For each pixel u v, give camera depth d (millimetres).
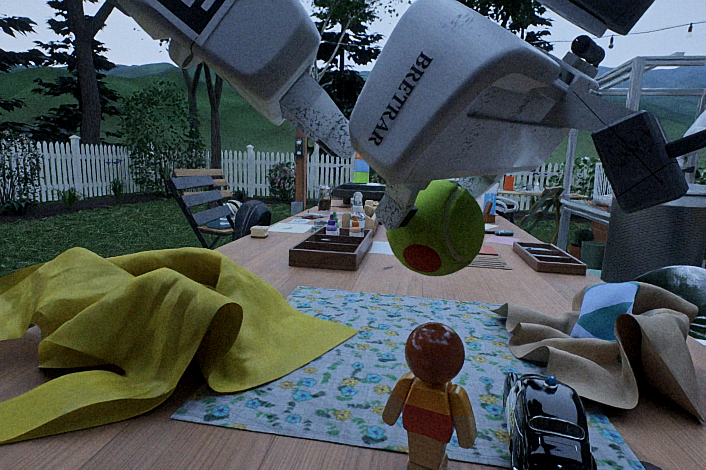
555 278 728
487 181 302
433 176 205
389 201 245
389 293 609
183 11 146
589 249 3704
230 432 289
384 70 173
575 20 194
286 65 156
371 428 298
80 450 266
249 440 282
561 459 238
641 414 330
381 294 600
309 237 859
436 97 160
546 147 291
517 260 857
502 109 205
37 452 263
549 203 2488
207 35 147
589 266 3726
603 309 413
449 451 277
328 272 709
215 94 6862
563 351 375
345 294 593
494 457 273
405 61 167
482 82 155
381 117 175
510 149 247
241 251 840
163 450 269
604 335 413
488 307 562
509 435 284
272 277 667
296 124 281
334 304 551
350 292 603
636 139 181
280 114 254
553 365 372
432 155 186
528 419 256
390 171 179
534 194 3636
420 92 163
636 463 273
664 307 414
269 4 148
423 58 162
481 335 469
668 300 411
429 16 164
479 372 385
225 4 146
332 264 727
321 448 277
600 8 182
